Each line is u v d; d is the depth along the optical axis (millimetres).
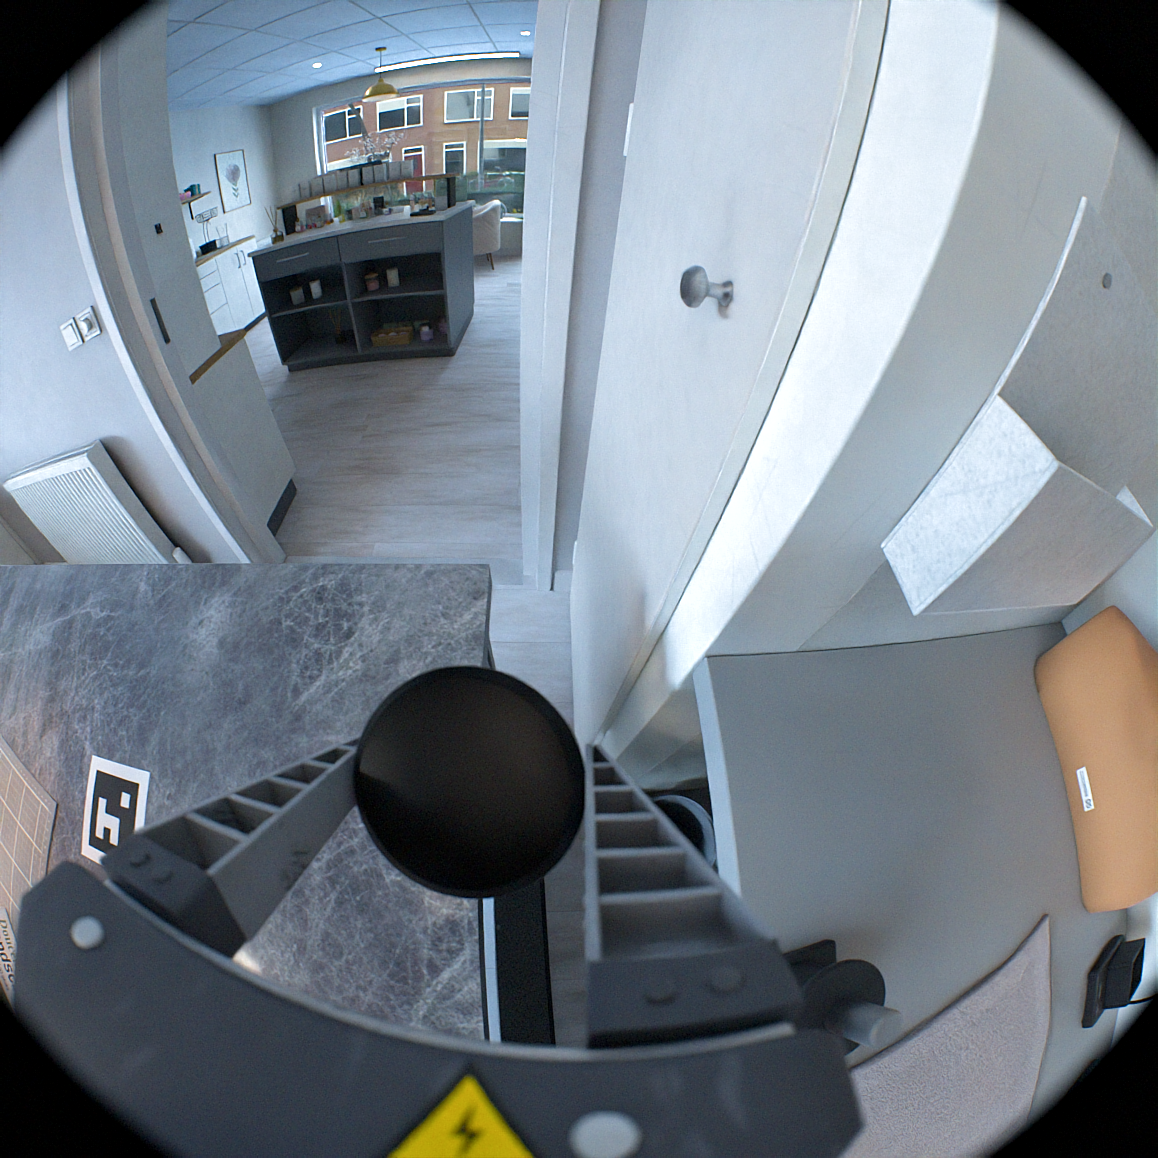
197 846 57
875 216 90
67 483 659
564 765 100
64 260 260
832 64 56
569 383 799
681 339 277
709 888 56
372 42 1199
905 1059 90
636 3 206
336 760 105
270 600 313
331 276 2058
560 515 1115
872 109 64
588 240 563
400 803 95
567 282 615
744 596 227
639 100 314
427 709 105
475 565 353
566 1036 614
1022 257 60
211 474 938
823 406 148
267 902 55
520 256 4111
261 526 1202
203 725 239
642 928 55
